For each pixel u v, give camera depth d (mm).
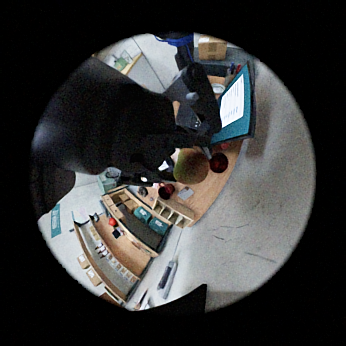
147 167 61
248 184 151
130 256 617
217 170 264
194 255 185
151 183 106
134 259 595
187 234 420
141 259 642
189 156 90
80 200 930
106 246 506
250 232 71
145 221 1219
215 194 319
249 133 73
